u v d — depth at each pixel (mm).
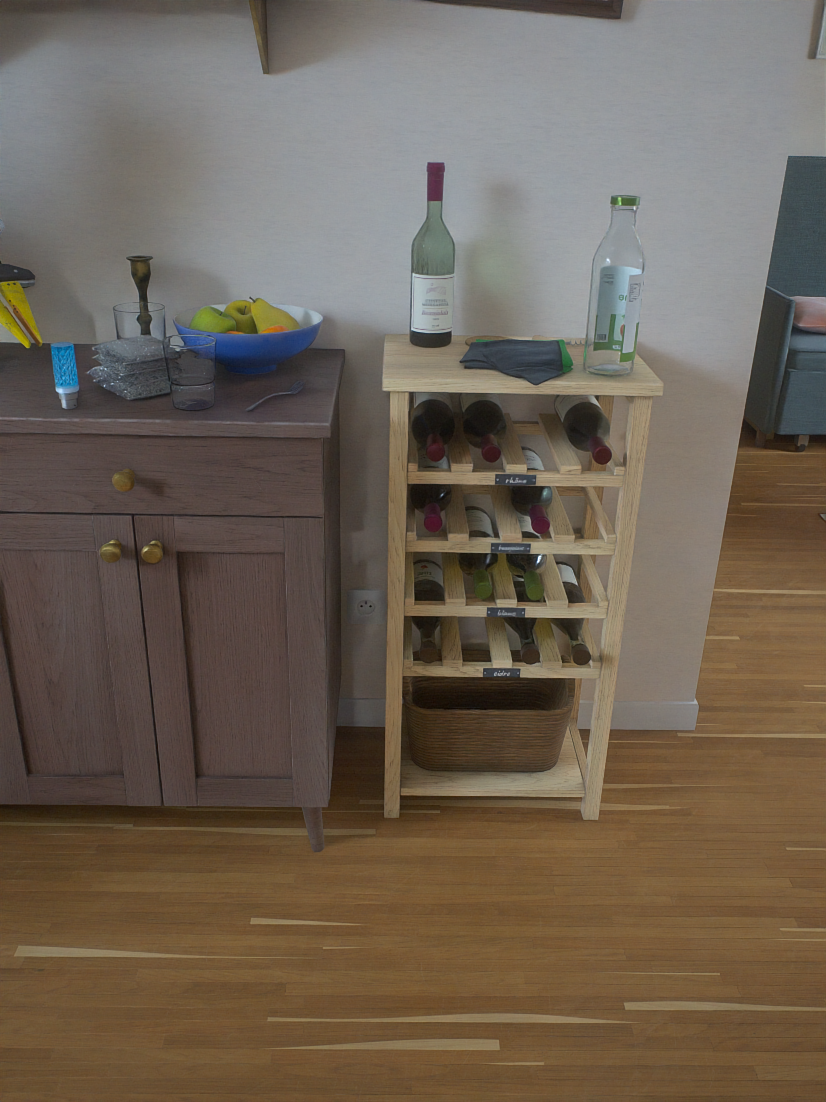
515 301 1815
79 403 1485
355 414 1902
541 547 1688
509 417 1853
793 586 2877
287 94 1664
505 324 1832
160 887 1745
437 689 2093
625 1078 1428
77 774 1709
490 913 1708
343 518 1994
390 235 1762
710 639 2586
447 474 1629
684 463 1953
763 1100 1401
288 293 1803
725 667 2461
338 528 1918
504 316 1826
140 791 1716
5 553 1528
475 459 1944
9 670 1614
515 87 1663
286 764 1705
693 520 2006
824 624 2673
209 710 1656
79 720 1661
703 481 1970
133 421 1421
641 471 1625
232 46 1632
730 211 1752
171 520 1500
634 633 2116
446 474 1629
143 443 1447
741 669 2454
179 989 1550
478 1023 1506
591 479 1636
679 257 1785
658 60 1649
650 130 1694
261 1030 1486
